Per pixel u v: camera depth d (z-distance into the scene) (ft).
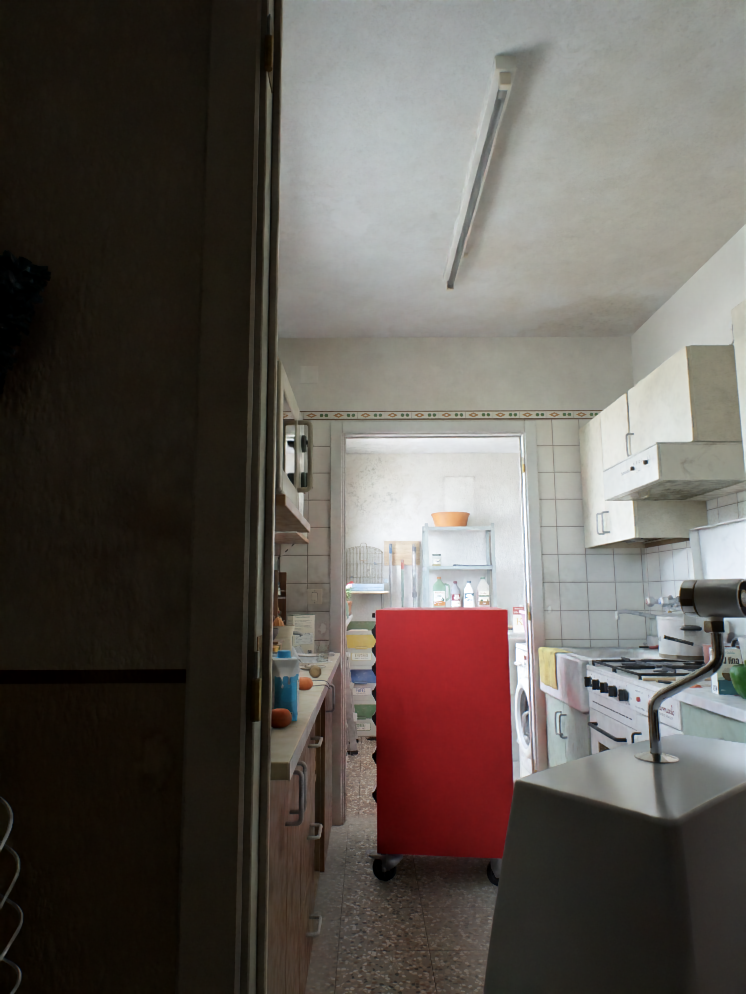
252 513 2.493
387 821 8.733
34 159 2.712
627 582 11.584
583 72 6.043
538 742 11.146
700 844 2.029
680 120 6.661
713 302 9.325
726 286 8.987
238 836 2.292
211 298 2.578
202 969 2.229
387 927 7.597
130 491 2.511
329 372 12.134
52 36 2.795
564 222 8.479
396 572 19.433
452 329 11.881
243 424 2.505
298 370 12.139
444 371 12.141
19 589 2.457
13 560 2.472
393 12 5.412
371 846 10.048
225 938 2.243
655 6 5.367
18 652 2.423
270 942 3.705
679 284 10.191
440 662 8.947
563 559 11.641
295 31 5.591
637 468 8.291
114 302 2.622
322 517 11.743
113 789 2.354
